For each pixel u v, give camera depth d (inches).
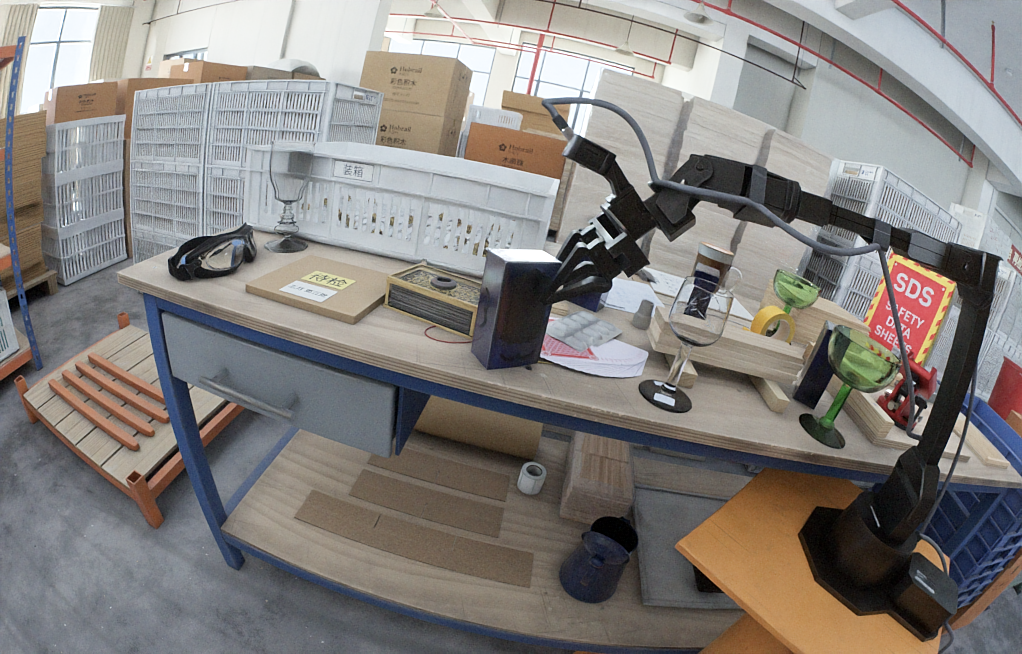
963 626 30.27
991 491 19.02
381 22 155.64
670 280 40.61
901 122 143.26
